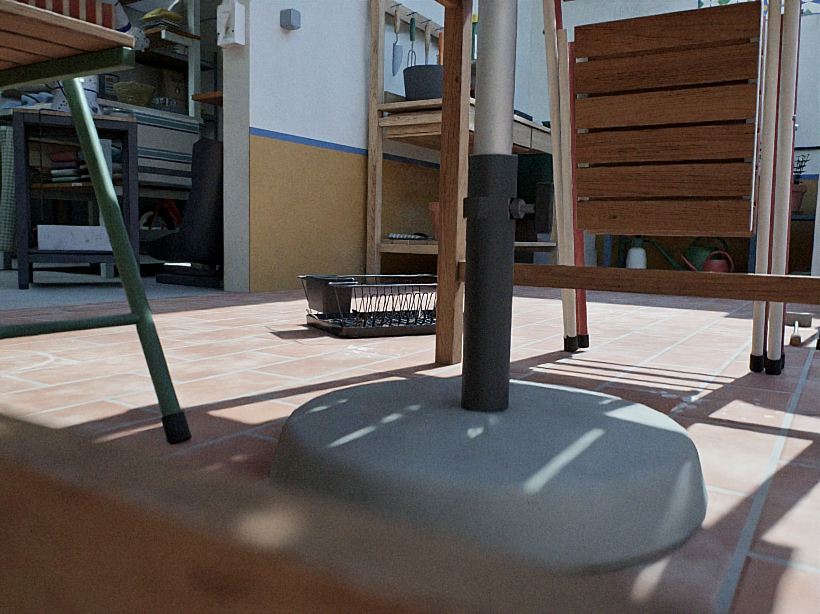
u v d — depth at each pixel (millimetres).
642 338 1745
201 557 114
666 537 541
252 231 2737
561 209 1405
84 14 697
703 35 1167
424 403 713
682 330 1919
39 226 2731
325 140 3070
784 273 1237
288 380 1154
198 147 2890
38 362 1256
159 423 882
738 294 1054
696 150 1217
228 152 2755
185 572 117
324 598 100
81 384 1089
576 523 509
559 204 1402
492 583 95
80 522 132
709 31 1160
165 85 6395
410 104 3136
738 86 1158
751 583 504
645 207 1287
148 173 3411
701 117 1199
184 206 6873
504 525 503
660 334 1827
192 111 3735
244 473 707
